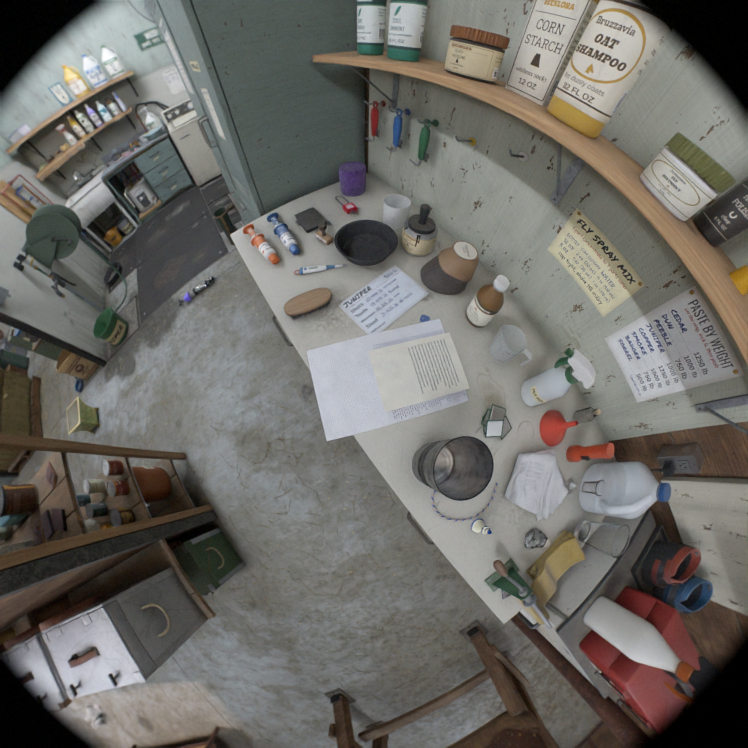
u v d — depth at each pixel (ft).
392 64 0.740
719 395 0.631
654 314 0.933
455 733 2.321
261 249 2.246
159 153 4.924
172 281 5.783
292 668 3.127
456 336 2.112
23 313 2.309
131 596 1.389
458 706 2.660
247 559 4.015
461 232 2.301
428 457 1.390
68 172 3.544
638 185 0.423
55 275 2.884
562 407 1.947
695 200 0.302
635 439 1.484
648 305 0.952
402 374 2.014
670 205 0.377
